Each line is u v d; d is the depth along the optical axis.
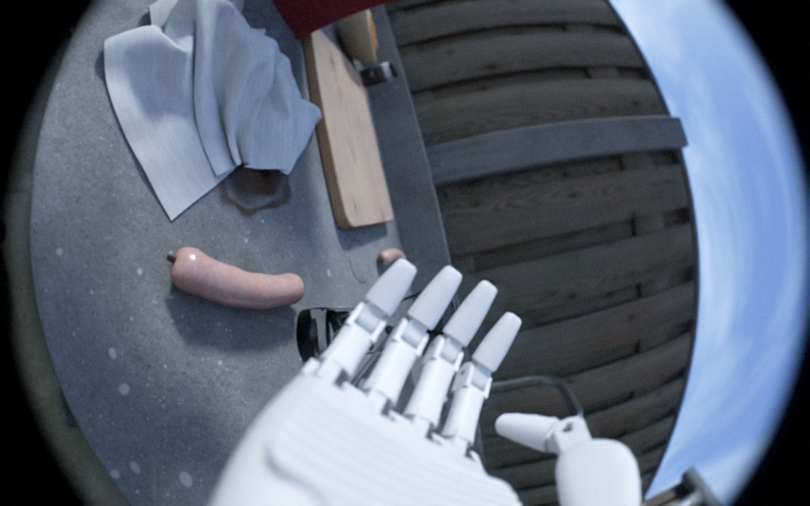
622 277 0.571
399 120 0.587
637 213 0.543
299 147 0.244
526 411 0.666
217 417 0.114
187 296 0.120
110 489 0.222
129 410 0.063
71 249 0.051
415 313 0.119
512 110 0.594
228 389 0.130
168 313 0.104
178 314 0.111
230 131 0.149
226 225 0.160
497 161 0.596
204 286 0.115
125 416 0.059
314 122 0.274
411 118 0.581
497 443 0.696
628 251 0.561
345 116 0.371
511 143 0.583
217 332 0.136
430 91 0.664
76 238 0.054
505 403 0.678
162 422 0.078
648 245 0.542
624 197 0.549
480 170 0.608
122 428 0.055
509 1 0.536
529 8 0.526
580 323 0.611
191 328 0.117
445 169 0.626
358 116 0.432
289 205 0.239
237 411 0.130
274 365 0.178
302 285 0.200
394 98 0.583
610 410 0.602
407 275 0.117
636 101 0.495
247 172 0.185
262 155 0.194
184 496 0.066
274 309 0.194
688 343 0.516
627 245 0.560
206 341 0.126
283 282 0.180
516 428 0.088
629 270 0.564
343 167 0.336
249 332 0.163
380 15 0.560
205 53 0.108
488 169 0.604
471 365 0.121
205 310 0.131
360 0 0.235
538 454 0.669
